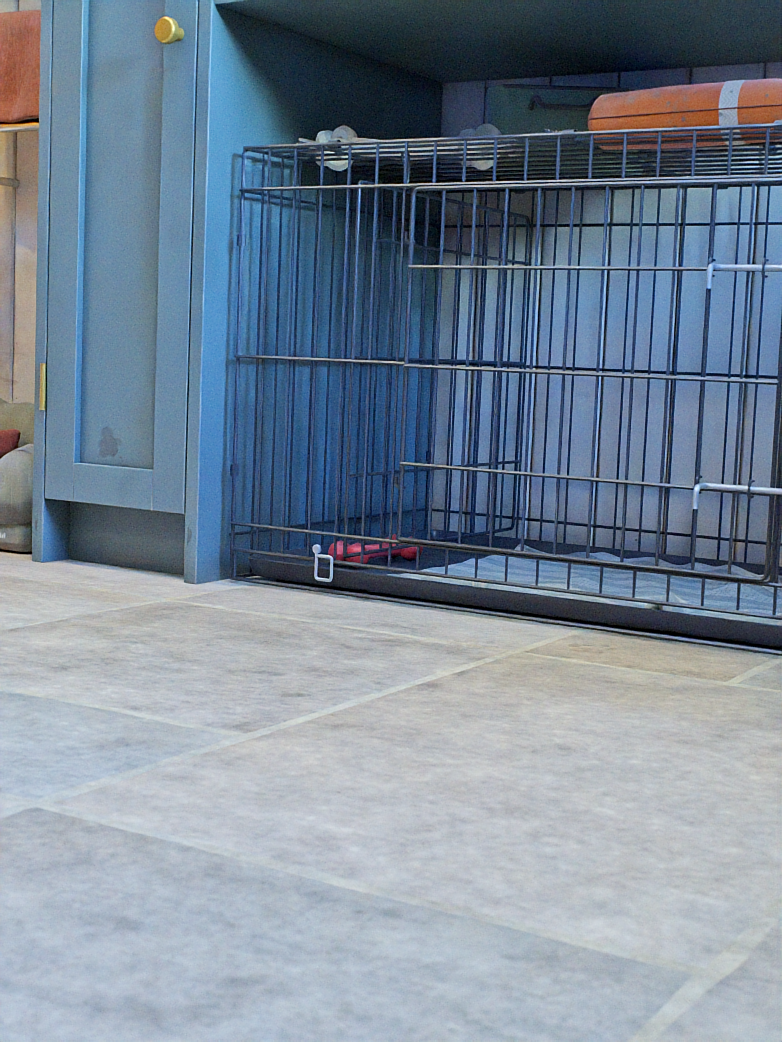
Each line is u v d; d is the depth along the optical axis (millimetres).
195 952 745
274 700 1285
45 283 1984
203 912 798
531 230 2196
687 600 1726
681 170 1909
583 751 1159
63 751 1099
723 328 2096
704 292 2106
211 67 1827
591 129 1708
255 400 1925
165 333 1886
